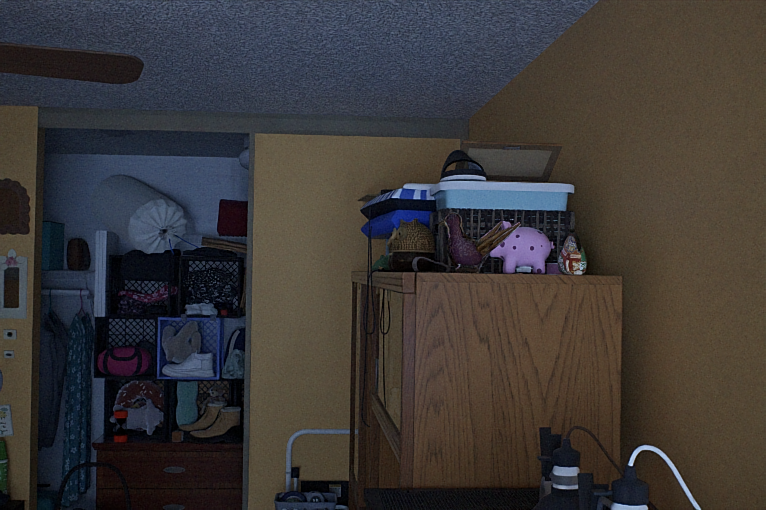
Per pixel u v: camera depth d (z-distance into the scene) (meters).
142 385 5.167
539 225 2.175
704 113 1.653
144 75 3.247
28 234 3.892
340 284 4.022
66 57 1.700
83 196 5.548
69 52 1.680
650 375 1.889
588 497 1.186
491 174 2.402
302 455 3.995
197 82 3.358
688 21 1.729
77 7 2.400
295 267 4.008
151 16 2.480
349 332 4.022
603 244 2.205
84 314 5.322
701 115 1.666
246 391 3.973
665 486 1.798
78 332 5.087
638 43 1.991
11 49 1.653
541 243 1.985
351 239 4.030
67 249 5.317
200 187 5.606
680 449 1.731
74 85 3.443
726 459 1.541
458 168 2.371
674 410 1.763
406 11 2.396
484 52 2.829
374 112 3.937
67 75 1.777
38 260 3.958
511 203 2.181
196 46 2.811
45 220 5.527
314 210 4.019
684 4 1.748
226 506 4.947
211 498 4.941
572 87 2.485
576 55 2.452
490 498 1.754
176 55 2.934
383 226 2.533
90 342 5.350
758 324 1.442
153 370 5.108
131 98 3.695
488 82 3.274
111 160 5.566
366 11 2.403
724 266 1.564
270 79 3.286
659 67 1.870
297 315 4.005
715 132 1.607
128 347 4.974
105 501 4.896
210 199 5.609
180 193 5.595
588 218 2.325
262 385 3.987
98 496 4.893
